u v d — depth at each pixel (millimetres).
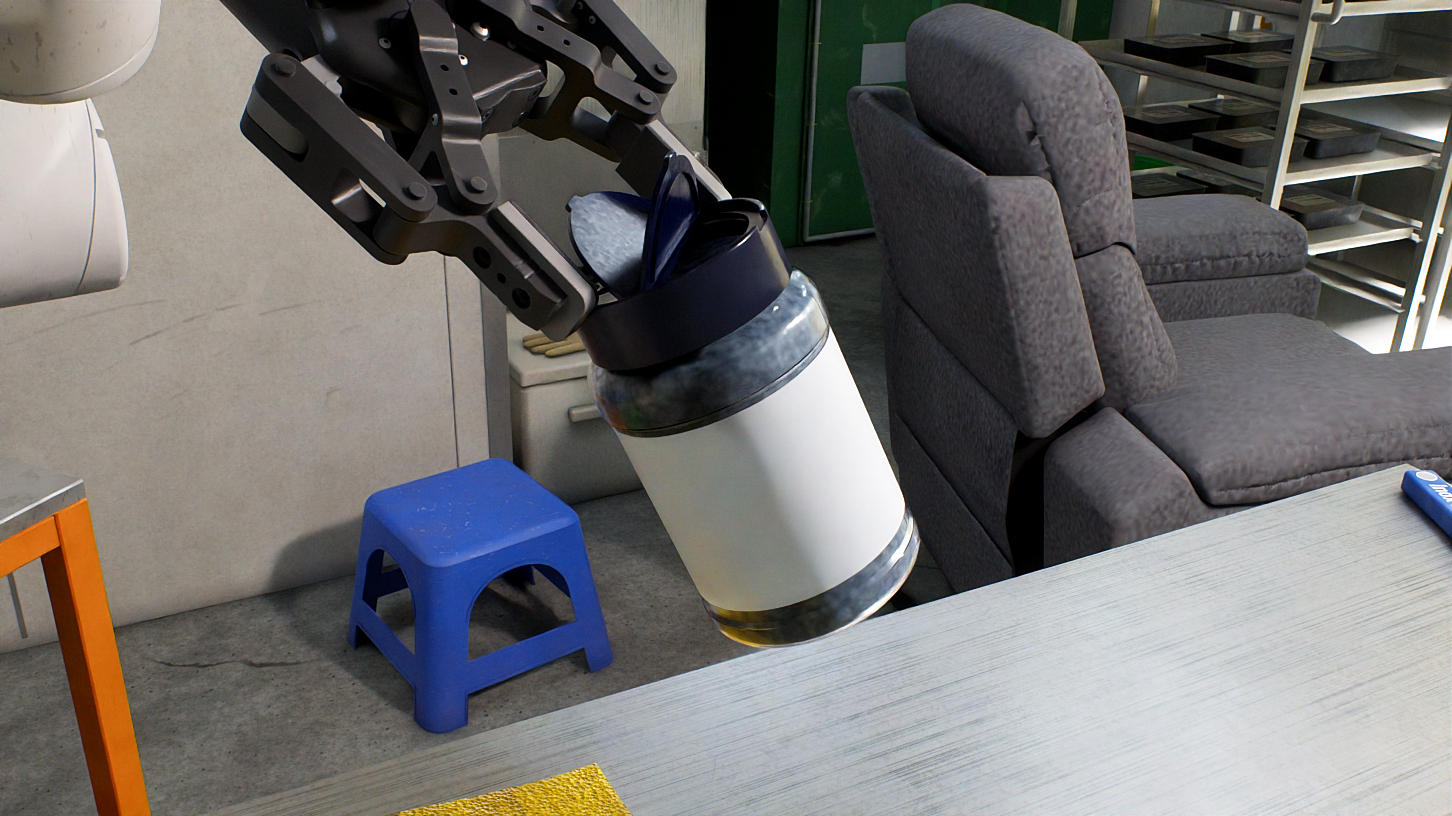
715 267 364
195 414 2109
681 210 394
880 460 412
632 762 643
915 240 1925
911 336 2151
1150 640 750
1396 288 3031
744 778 634
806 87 3934
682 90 3804
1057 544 1772
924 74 1873
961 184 1639
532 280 361
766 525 390
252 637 2170
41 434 2009
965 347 1871
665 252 381
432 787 622
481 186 361
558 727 665
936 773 642
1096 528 1629
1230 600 791
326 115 348
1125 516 1592
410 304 2208
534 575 2367
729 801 620
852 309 3657
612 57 450
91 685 1038
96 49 519
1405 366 1718
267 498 2222
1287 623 770
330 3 375
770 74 3904
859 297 3748
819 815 613
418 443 2316
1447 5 2606
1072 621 765
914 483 2279
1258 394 1673
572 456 2561
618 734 661
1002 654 733
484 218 364
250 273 2064
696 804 617
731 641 2199
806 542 394
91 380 2013
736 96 4110
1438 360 1734
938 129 1883
